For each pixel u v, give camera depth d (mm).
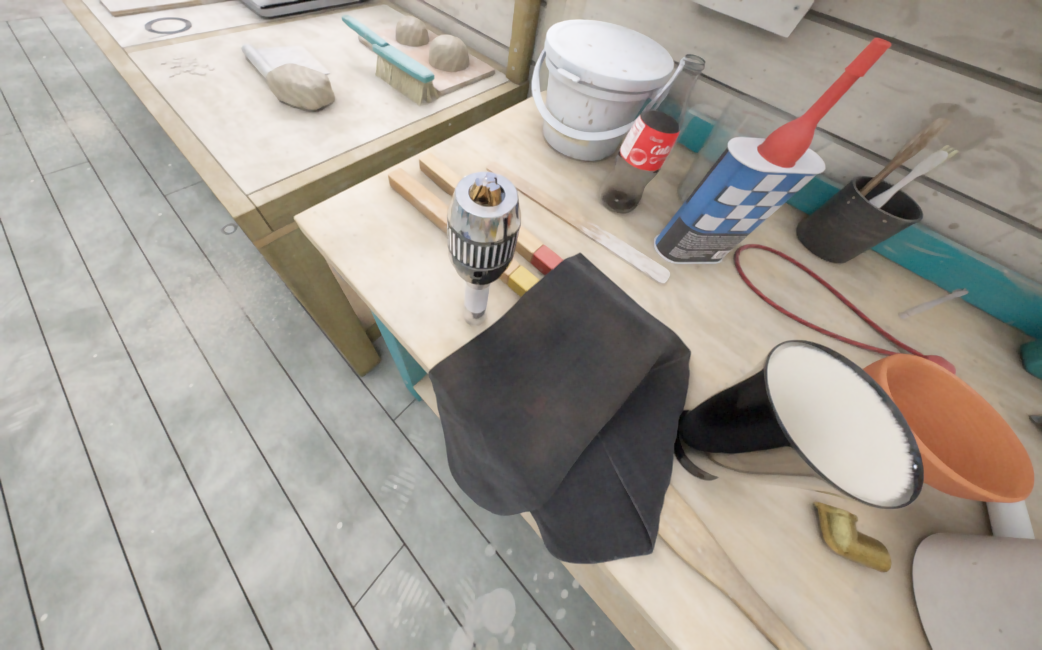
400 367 842
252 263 1264
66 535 782
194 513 833
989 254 446
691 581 252
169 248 1256
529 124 597
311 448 944
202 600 750
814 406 239
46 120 1566
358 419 1002
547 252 398
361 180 587
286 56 705
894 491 181
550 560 868
